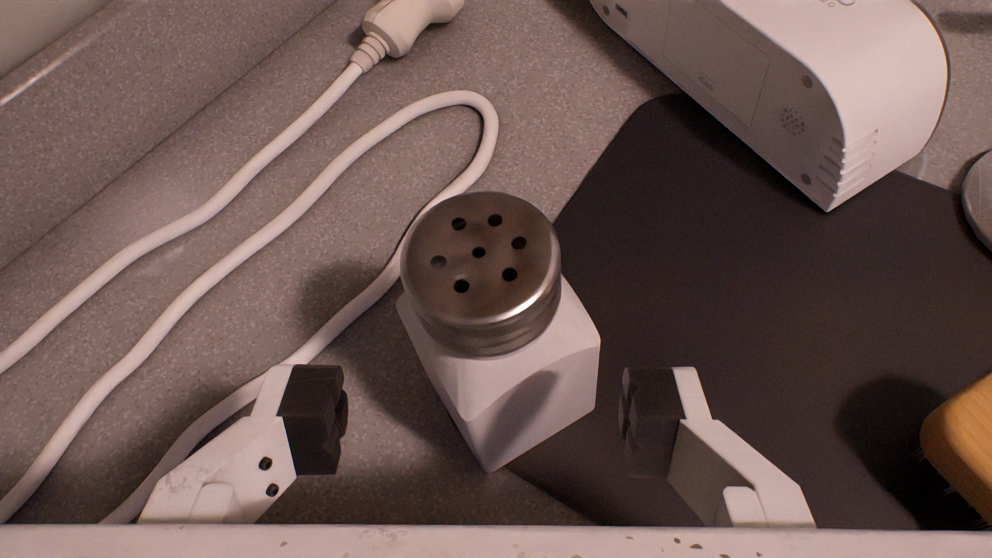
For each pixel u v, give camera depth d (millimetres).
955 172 290
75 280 302
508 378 190
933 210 280
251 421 139
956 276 266
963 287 263
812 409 247
